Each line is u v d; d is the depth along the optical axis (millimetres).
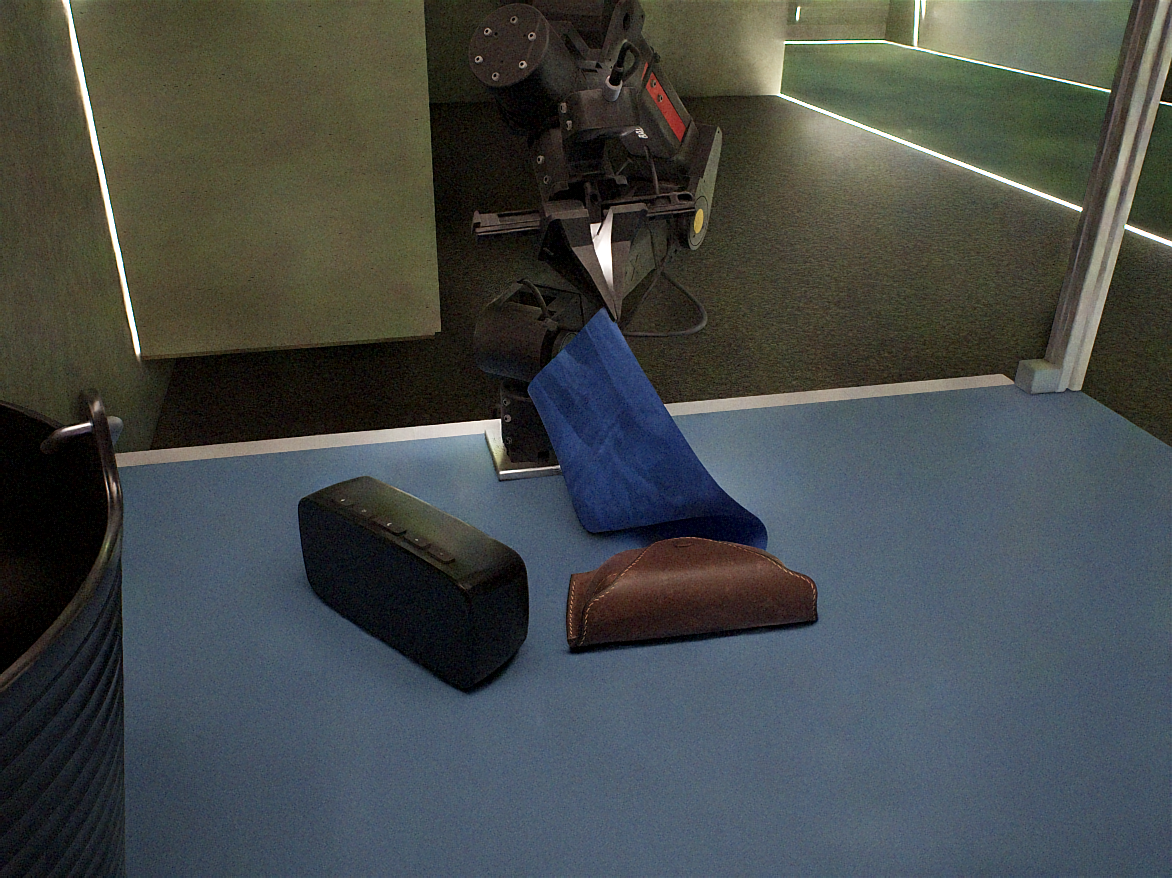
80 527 425
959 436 917
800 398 992
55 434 377
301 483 823
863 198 5455
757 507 800
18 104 1897
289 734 571
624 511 730
